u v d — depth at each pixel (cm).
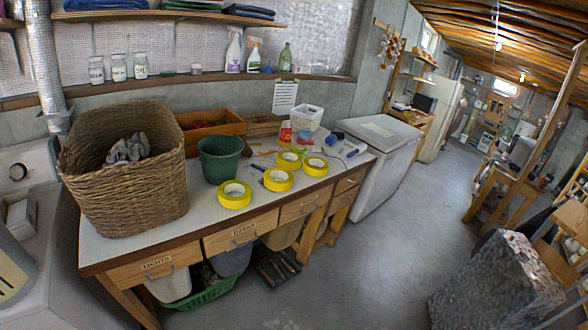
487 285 77.9
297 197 86.7
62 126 59.5
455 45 344.6
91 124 68.2
